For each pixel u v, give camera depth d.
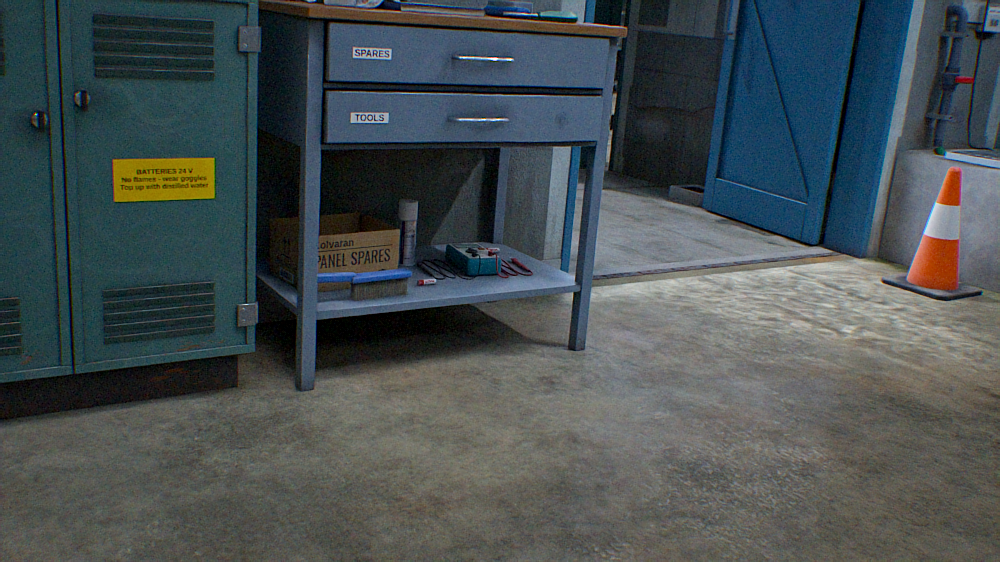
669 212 4.674
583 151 5.623
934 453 2.212
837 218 4.109
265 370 2.380
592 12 3.003
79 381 2.075
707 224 4.471
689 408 2.356
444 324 2.819
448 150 2.877
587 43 2.406
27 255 1.898
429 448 2.039
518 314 2.963
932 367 2.785
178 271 2.063
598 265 3.603
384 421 2.150
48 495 1.741
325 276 2.272
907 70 3.871
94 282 1.979
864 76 3.940
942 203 3.549
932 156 3.864
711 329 2.967
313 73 2.077
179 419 2.081
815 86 4.123
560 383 2.447
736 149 4.569
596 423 2.228
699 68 5.071
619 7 5.497
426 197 2.881
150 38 1.907
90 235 1.950
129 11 1.875
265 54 2.290
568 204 3.158
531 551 1.686
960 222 3.767
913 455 2.193
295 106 2.157
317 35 2.059
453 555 1.655
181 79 1.960
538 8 2.906
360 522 1.735
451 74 2.232
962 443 2.279
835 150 4.397
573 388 2.422
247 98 2.038
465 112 2.279
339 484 1.862
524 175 3.044
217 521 1.702
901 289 3.607
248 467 1.899
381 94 2.155
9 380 1.940
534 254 3.148
